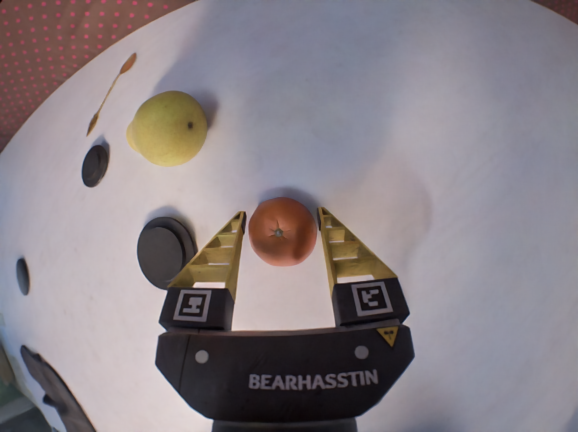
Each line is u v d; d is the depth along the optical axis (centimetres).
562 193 16.3
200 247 20.5
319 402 7.1
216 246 15.4
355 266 13.3
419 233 18.5
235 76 20.7
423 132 18.6
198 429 20.1
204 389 7.4
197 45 21.4
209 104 20.9
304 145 19.7
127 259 21.4
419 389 17.8
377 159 19.0
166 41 22.0
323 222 16.0
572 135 15.9
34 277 24.1
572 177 16.0
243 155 20.3
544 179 16.8
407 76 18.9
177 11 22.2
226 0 21.4
